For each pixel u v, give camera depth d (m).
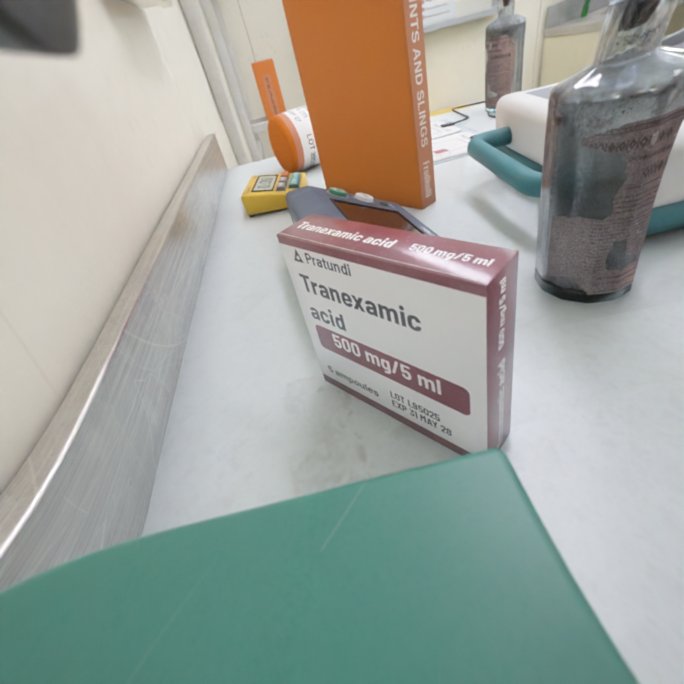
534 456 0.175
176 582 0.073
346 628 0.062
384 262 0.142
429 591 0.064
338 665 0.059
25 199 0.194
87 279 0.223
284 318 0.296
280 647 0.062
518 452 0.177
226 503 0.185
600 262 0.228
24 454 0.155
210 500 0.188
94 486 0.158
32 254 0.187
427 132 0.372
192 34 0.853
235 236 0.444
